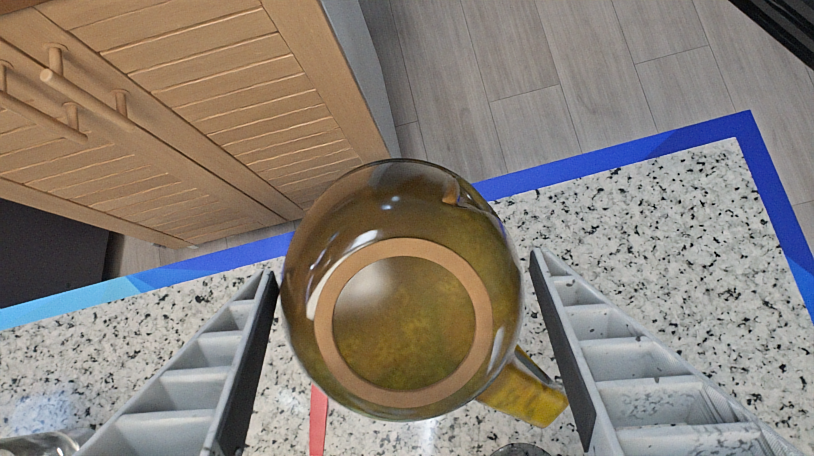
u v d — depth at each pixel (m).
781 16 1.245
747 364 0.429
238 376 0.130
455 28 1.404
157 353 0.498
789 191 1.207
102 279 1.392
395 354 0.152
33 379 0.510
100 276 1.283
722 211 0.456
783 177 1.215
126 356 0.502
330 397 0.159
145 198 0.943
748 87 1.268
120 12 0.495
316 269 0.147
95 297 0.520
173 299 0.507
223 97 0.679
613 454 0.104
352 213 0.150
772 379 0.425
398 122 1.371
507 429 0.444
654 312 0.447
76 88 0.529
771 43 1.283
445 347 0.152
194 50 0.576
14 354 0.518
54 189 0.835
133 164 0.806
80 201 0.895
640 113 1.291
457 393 0.155
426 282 0.148
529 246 0.472
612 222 0.467
